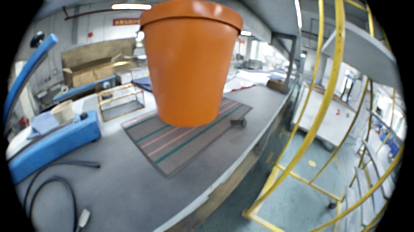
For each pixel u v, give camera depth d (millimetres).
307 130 1520
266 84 900
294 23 343
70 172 135
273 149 1410
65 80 1242
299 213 661
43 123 184
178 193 163
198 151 241
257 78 1149
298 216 640
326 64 5358
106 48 1691
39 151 89
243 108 437
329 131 1233
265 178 1041
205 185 180
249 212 604
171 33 171
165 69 218
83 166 160
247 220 698
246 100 524
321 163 1138
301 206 715
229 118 365
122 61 2116
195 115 286
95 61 1128
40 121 192
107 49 1719
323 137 1331
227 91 613
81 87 1147
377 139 1613
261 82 978
